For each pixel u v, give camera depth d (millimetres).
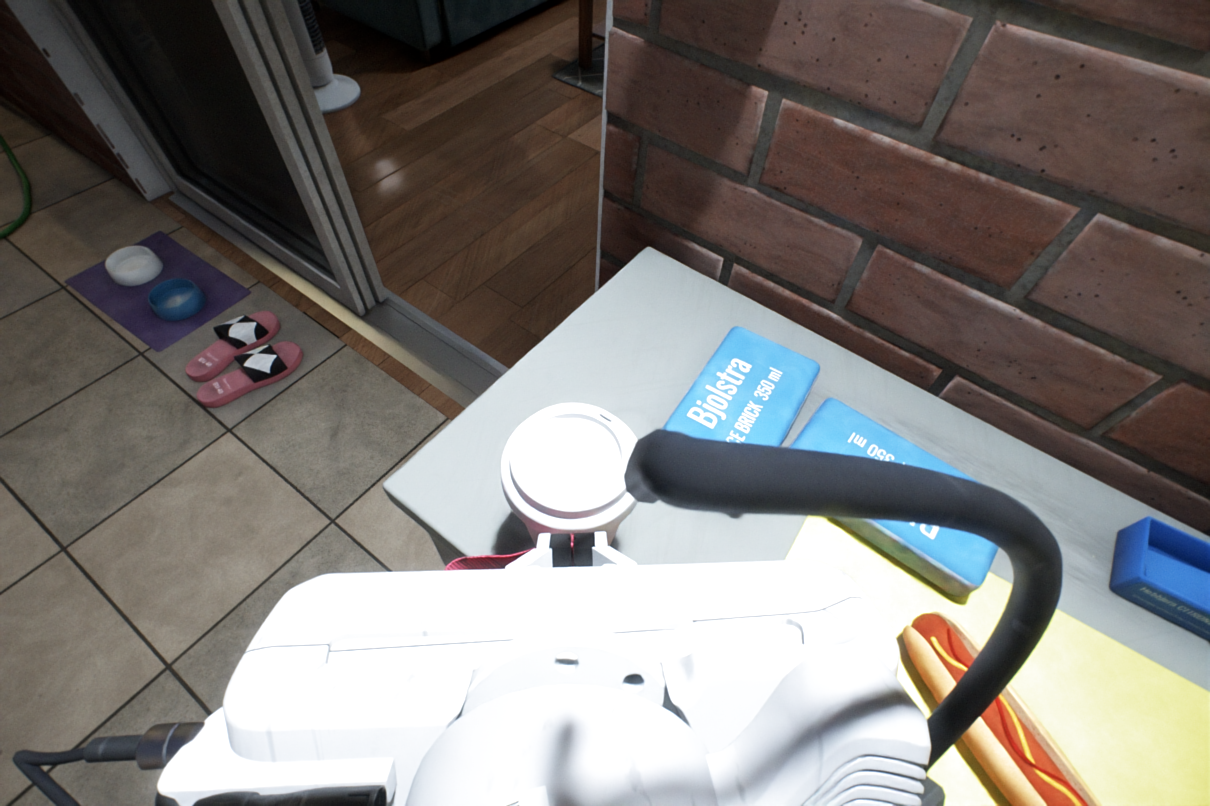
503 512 461
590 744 113
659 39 503
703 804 112
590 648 153
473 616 187
